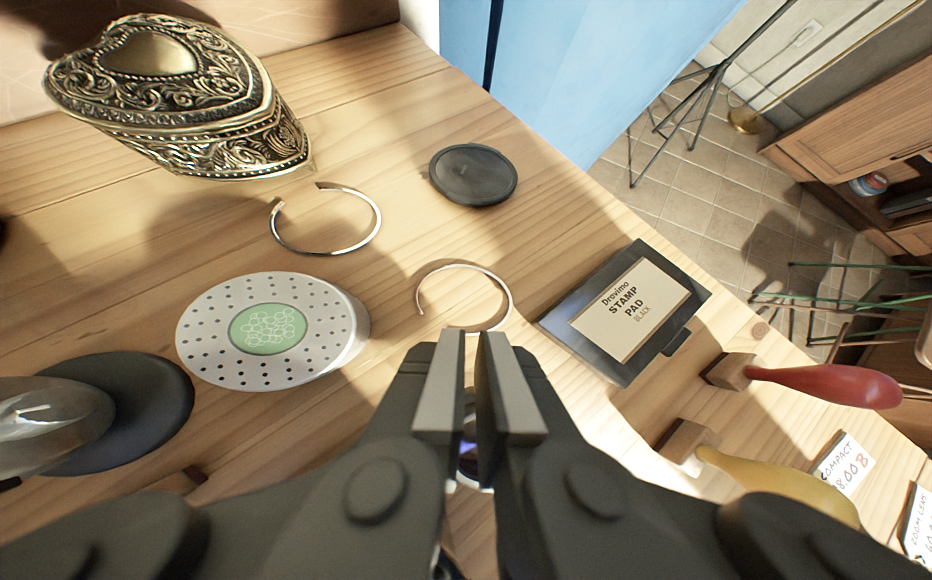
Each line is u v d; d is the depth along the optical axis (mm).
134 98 83
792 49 1260
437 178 135
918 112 997
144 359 98
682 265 160
